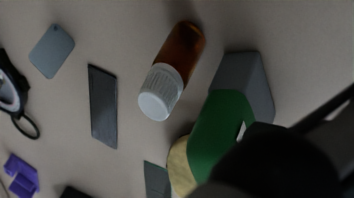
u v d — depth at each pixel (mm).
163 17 272
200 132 226
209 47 270
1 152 506
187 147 228
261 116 256
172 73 242
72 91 362
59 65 309
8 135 468
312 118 72
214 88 247
